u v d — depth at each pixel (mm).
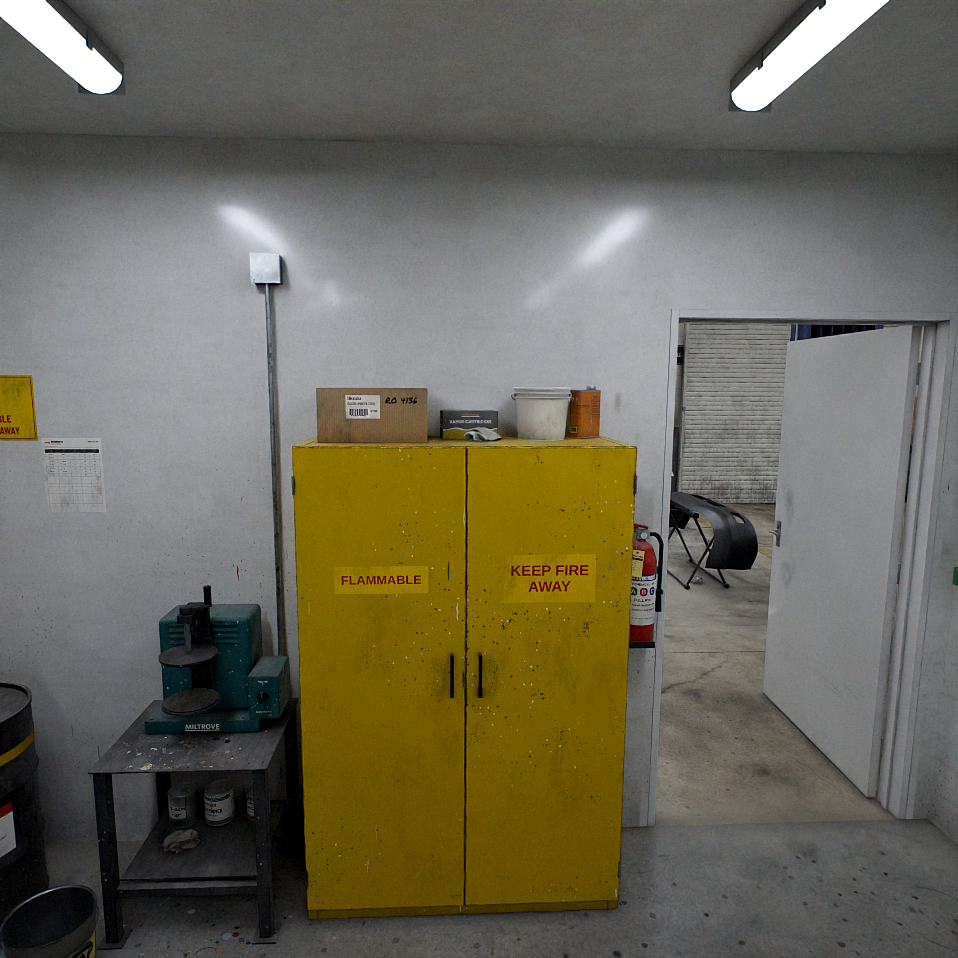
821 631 3408
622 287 2505
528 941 2237
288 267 2435
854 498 3126
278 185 2394
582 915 2349
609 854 2321
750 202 2484
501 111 2121
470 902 2321
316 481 2087
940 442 2652
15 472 2490
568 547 2158
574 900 2340
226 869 2275
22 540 2527
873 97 2005
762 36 1661
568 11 1555
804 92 1973
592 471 2126
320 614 2148
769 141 2366
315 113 2144
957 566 2721
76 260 2396
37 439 2476
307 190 2401
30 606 2564
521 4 1528
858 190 2498
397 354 2499
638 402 2569
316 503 2097
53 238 2381
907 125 2216
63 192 2362
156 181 2372
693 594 6014
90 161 2352
